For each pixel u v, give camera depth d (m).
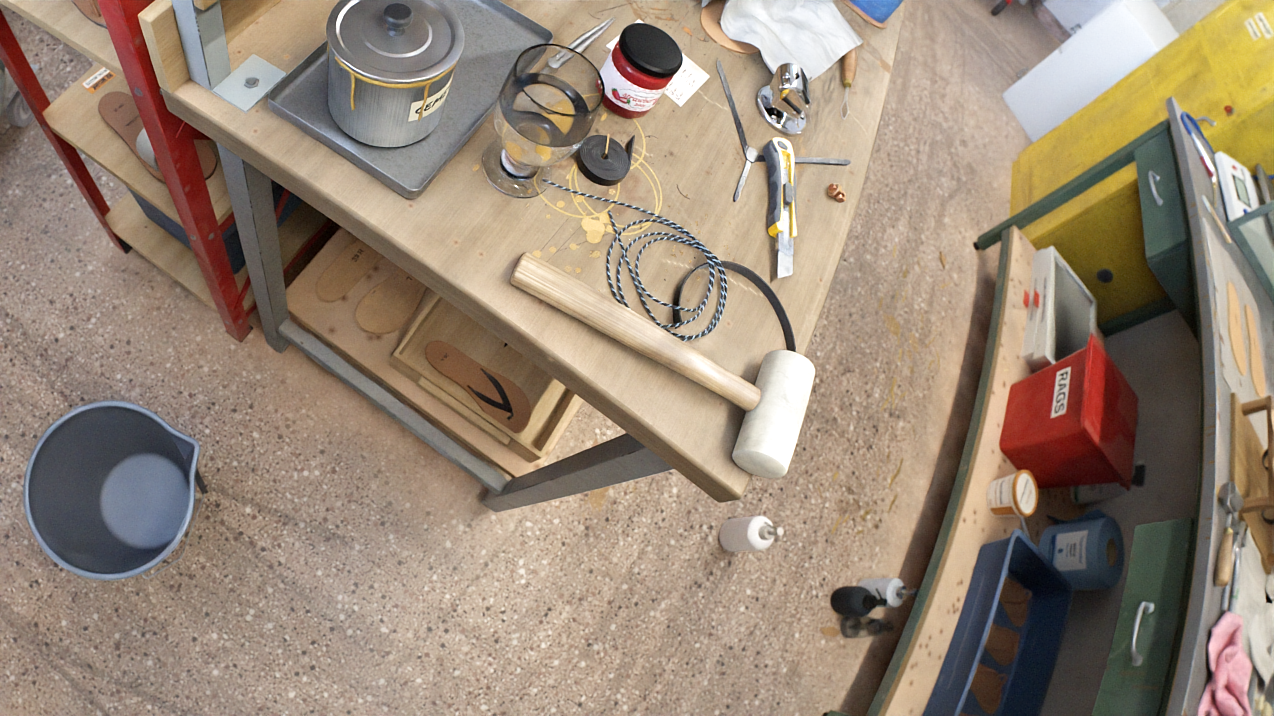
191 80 0.589
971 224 1.715
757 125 0.629
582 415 1.416
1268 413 0.494
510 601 1.291
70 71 1.597
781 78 0.588
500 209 0.569
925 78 1.913
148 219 1.350
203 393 1.373
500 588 1.298
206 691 1.198
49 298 1.409
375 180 0.568
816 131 0.638
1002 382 1.317
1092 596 1.091
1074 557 1.052
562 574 1.313
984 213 1.741
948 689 1.021
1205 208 0.725
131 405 1.080
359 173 0.569
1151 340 1.229
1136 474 1.018
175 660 1.211
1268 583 0.465
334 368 1.224
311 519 1.314
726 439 0.522
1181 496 0.922
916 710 1.058
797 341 0.556
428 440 1.201
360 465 1.353
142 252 1.327
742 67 0.654
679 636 1.285
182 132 0.698
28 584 1.227
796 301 0.568
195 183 0.811
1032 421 1.160
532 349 0.547
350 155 0.559
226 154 0.699
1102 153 1.282
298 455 1.350
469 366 1.209
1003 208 1.765
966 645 1.045
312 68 0.598
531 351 0.551
